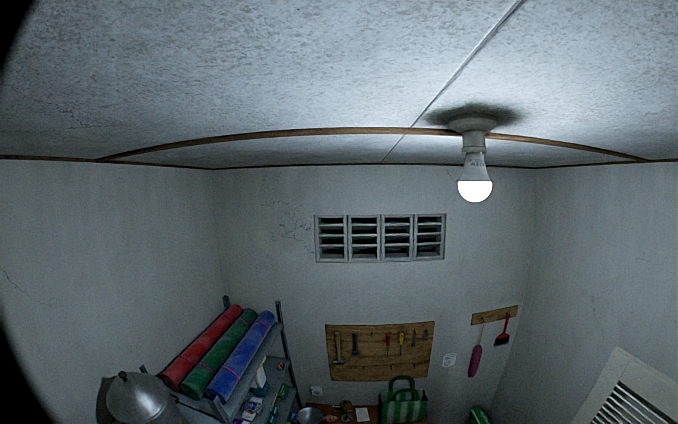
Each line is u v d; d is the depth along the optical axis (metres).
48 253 0.237
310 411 1.256
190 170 1.128
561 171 1.160
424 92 0.284
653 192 0.511
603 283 0.771
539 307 1.276
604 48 0.107
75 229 0.376
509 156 0.906
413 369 1.474
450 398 1.522
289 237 1.408
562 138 0.464
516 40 0.143
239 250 1.405
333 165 1.391
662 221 0.456
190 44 0.131
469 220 1.430
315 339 1.453
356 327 1.440
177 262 0.978
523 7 0.102
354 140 0.645
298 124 0.443
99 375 0.288
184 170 1.073
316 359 1.463
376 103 0.334
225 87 0.230
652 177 0.514
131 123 0.266
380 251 1.450
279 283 1.424
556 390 0.859
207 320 1.154
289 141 0.624
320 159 1.135
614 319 0.637
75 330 0.269
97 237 0.483
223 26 0.122
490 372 1.516
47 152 0.212
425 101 0.319
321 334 1.451
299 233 1.409
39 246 0.201
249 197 1.388
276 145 0.676
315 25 0.143
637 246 0.589
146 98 0.200
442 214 1.443
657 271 0.450
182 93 0.218
